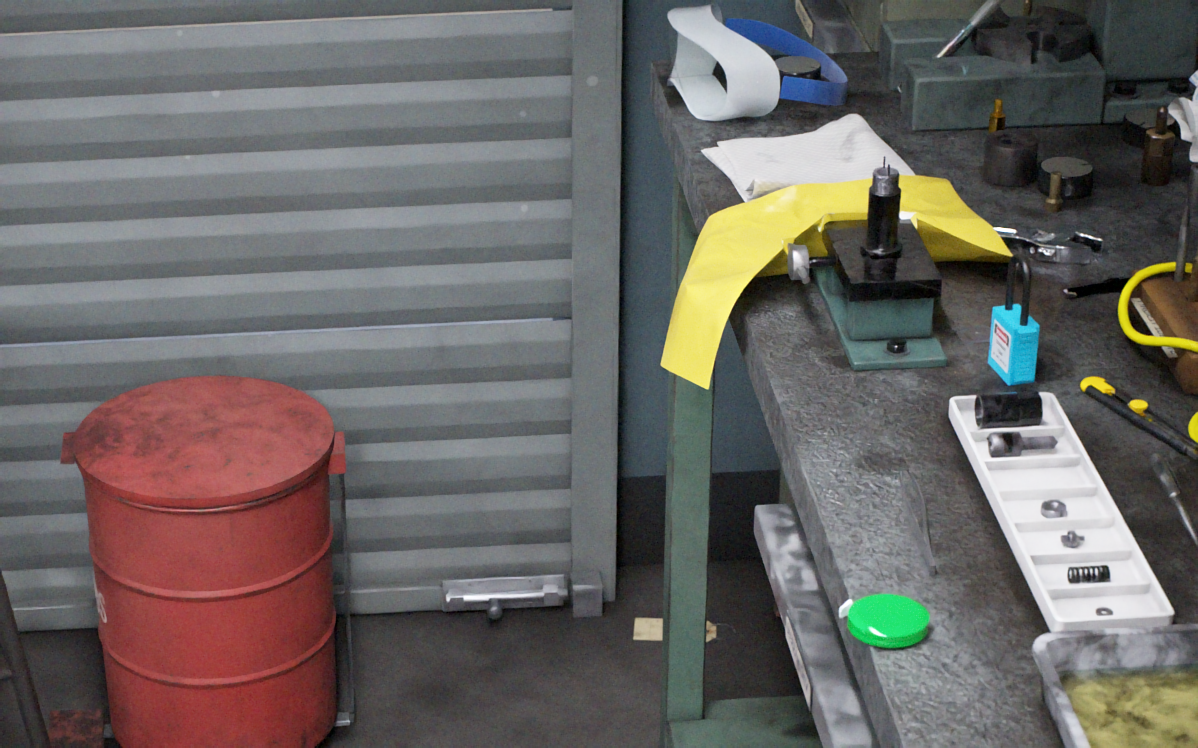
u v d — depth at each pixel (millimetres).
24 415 3302
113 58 3083
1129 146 2360
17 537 3384
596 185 3172
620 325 3361
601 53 3090
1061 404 1956
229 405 3040
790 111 2446
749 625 3408
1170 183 2289
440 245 3223
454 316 3275
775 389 1987
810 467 1887
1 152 3136
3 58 3076
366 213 3203
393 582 3445
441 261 3239
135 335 3267
